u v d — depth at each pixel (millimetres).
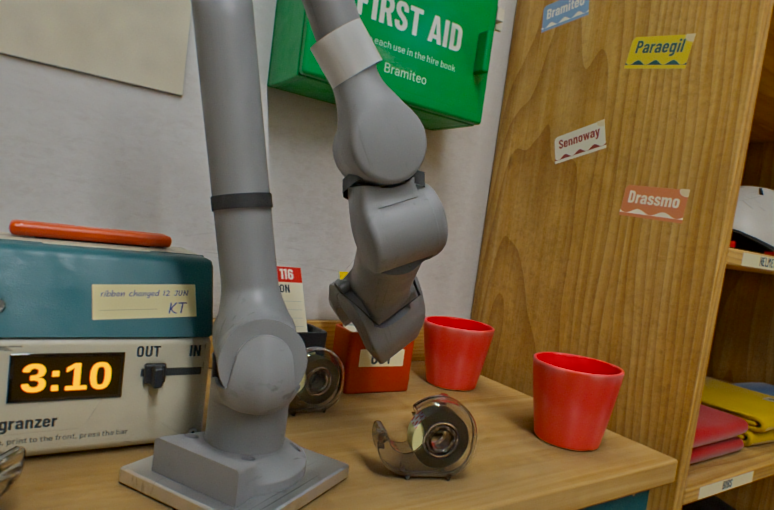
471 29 806
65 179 655
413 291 611
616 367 674
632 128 795
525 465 580
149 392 492
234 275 426
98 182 675
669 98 752
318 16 431
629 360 775
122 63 667
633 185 787
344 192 495
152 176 707
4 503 389
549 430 647
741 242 1155
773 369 1397
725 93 692
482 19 815
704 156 708
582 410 625
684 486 718
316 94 780
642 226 772
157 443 432
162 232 724
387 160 439
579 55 880
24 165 631
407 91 760
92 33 645
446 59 789
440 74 787
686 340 712
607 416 640
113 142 678
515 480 540
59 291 453
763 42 671
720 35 702
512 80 998
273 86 766
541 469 575
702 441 804
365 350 741
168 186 720
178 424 510
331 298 637
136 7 667
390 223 452
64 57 634
